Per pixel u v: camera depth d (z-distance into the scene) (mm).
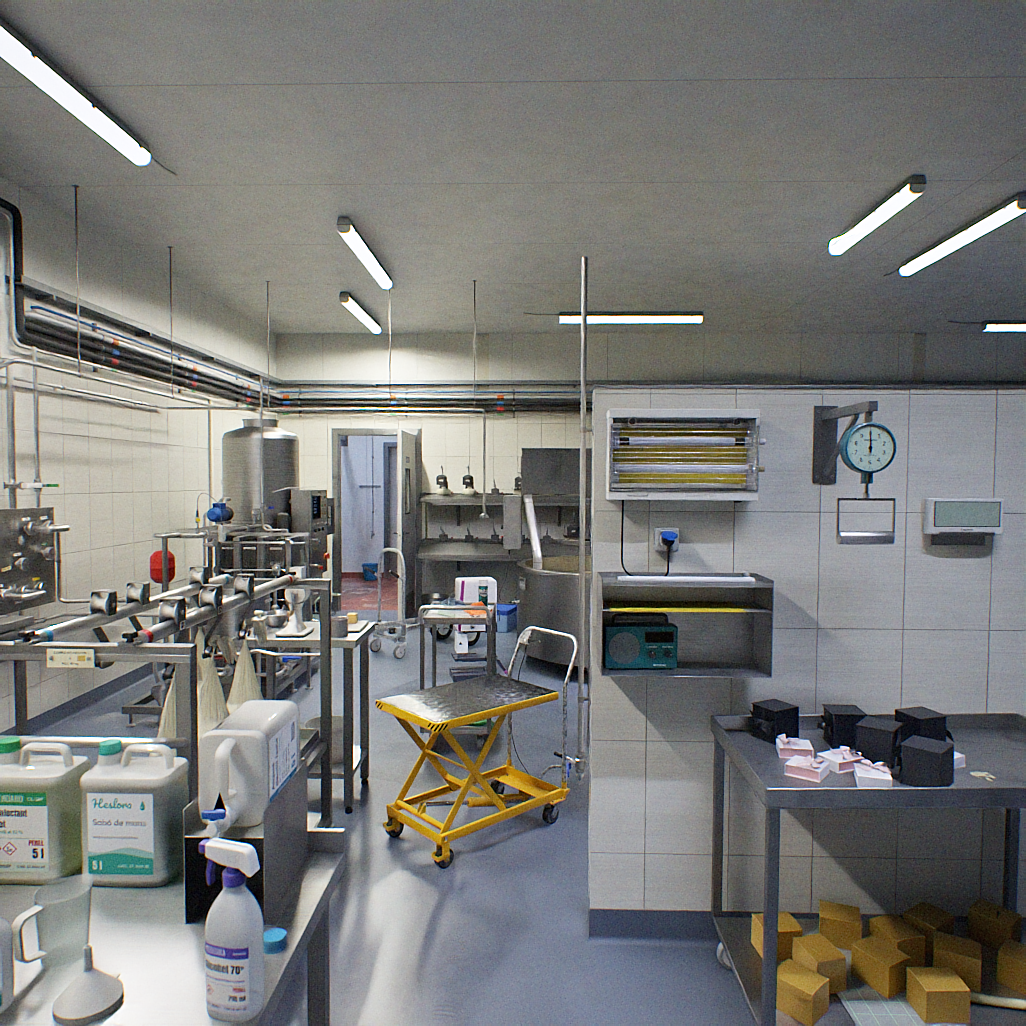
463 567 9266
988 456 2557
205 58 3201
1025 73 3287
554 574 6155
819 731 2539
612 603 2543
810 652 2603
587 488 6538
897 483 2570
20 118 3742
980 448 2557
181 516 6765
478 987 2424
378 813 3687
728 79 3348
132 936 1393
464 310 7911
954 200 4768
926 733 2323
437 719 3127
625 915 2661
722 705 2620
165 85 3422
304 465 9266
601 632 2427
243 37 3048
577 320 7921
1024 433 2550
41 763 1622
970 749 2352
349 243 5340
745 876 2644
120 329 5750
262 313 8099
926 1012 2056
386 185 4569
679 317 7880
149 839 1551
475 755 4473
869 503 2575
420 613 4375
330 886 1595
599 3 2820
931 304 7546
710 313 7996
